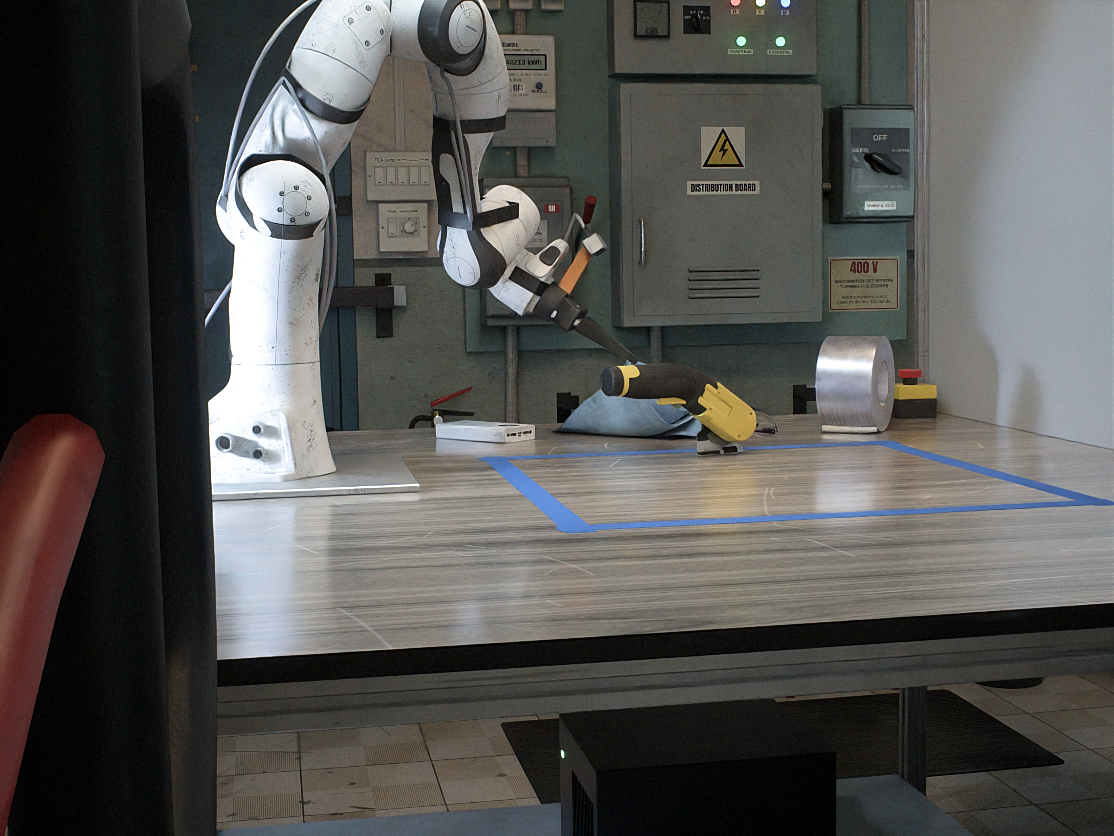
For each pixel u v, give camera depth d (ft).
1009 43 7.645
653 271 13.223
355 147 13.200
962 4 8.147
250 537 4.978
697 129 13.177
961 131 8.223
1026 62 7.480
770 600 3.905
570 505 5.529
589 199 12.818
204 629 1.367
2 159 0.726
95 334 0.741
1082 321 7.053
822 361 7.626
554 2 13.141
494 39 6.813
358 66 6.169
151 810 0.780
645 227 13.173
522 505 5.550
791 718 7.226
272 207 5.844
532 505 5.546
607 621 3.709
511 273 7.605
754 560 4.438
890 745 11.874
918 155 8.630
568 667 3.587
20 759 0.482
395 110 13.188
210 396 13.176
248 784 11.290
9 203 0.727
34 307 0.731
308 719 3.487
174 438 1.358
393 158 13.131
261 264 6.018
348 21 6.148
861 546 4.623
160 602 0.791
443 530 5.048
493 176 13.332
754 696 3.679
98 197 0.738
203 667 1.343
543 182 13.089
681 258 13.258
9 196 0.727
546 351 13.678
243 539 4.943
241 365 6.169
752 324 13.893
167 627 1.347
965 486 5.808
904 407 8.355
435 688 3.536
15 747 0.481
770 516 5.199
